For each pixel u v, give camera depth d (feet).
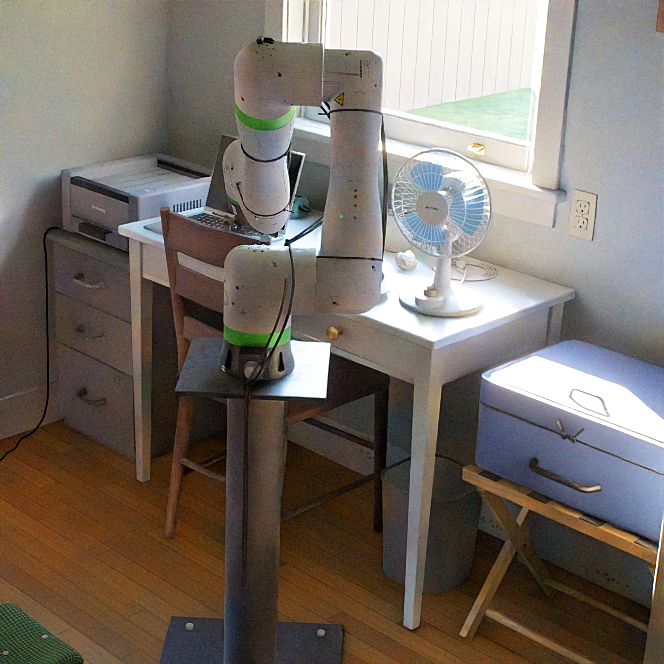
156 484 12.823
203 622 10.639
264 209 9.931
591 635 10.760
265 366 8.699
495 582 10.646
